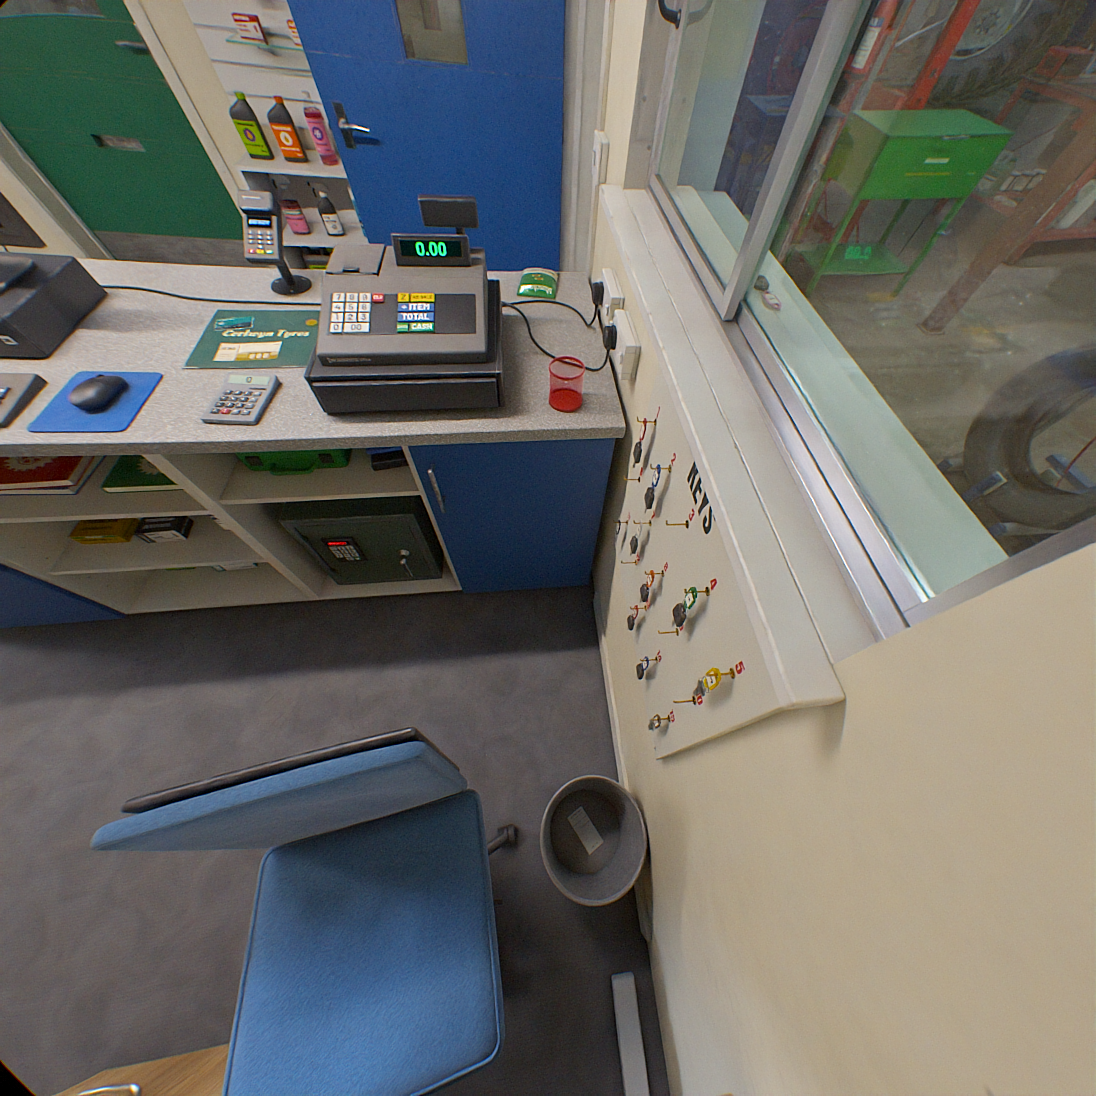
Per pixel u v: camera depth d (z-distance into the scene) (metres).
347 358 0.881
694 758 0.732
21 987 1.113
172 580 1.607
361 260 0.967
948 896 0.284
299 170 2.217
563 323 1.216
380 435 0.934
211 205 2.671
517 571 1.555
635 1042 1.077
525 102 1.777
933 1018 0.306
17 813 1.300
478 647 1.642
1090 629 0.204
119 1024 1.087
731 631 0.528
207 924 1.183
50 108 2.317
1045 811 0.227
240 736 1.427
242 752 1.402
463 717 1.500
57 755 1.381
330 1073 0.757
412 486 1.174
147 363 1.016
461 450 1.014
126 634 1.594
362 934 0.849
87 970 1.134
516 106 1.786
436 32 2.086
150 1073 0.976
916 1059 0.325
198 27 2.032
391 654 1.607
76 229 2.668
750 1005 0.585
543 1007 1.126
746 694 0.498
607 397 1.045
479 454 1.032
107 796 1.327
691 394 0.569
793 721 0.437
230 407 0.932
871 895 0.350
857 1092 0.392
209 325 1.107
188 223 2.736
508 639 1.667
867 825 0.347
